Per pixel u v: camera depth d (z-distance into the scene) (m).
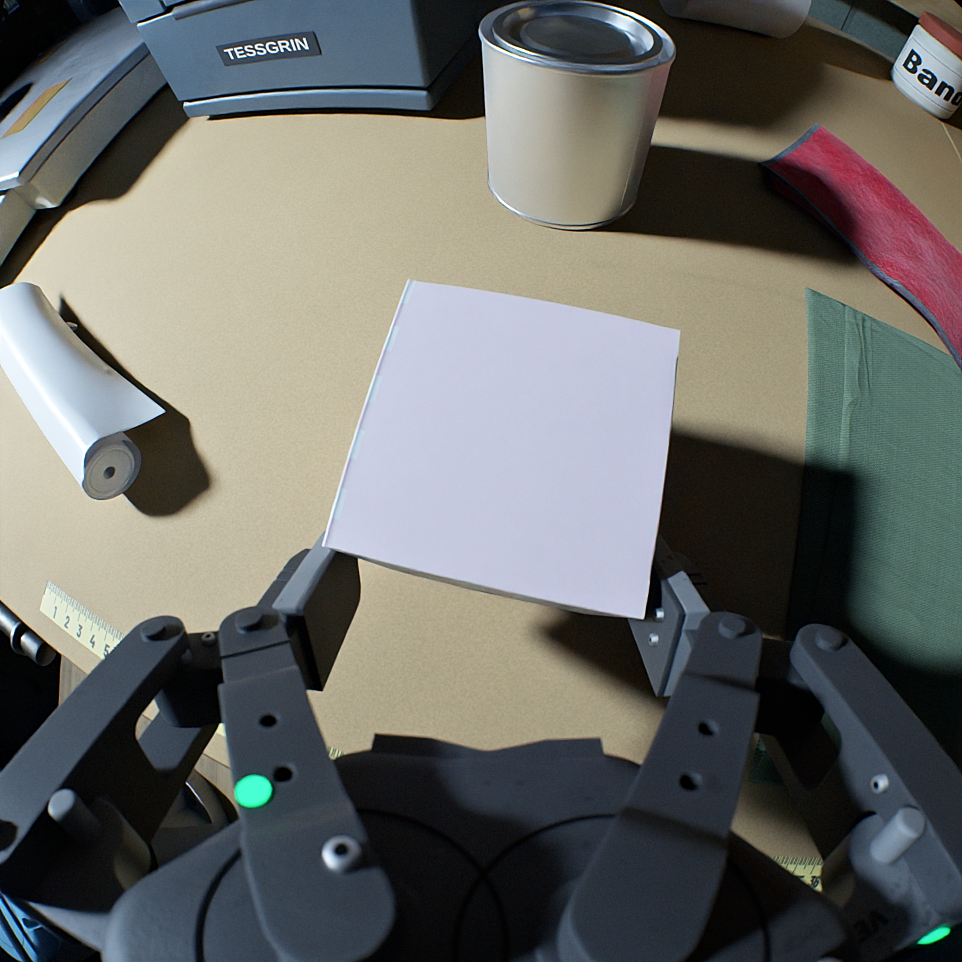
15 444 0.191
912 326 0.176
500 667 0.155
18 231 0.224
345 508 0.100
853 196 0.193
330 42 0.173
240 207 0.214
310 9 0.153
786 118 0.216
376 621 0.161
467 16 0.193
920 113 0.229
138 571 0.170
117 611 0.166
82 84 0.199
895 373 0.167
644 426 0.100
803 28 0.261
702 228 0.193
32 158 0.181
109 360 0.196
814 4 0.263
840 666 0.063
